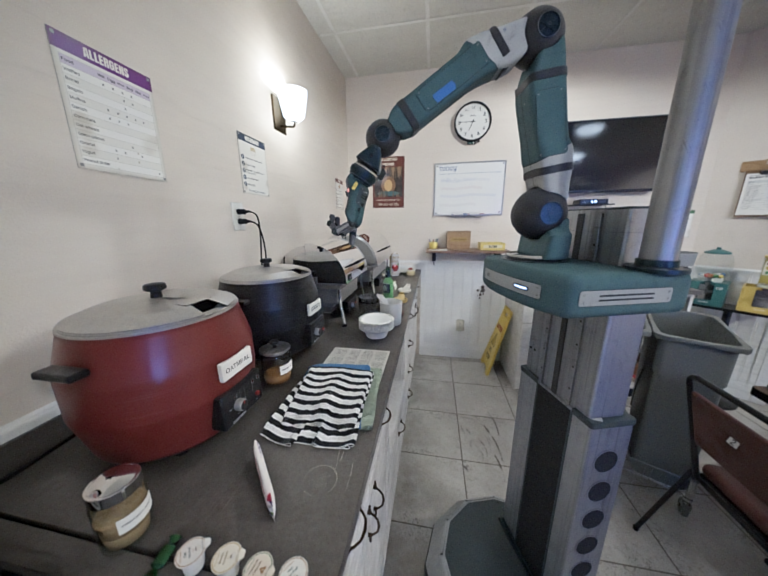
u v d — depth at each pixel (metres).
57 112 0.586
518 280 0.551
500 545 0.954
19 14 0.528
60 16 0.586
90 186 0.646
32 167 0.552
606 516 0.703
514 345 2.253
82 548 0.399
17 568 0.345
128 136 0.719
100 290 0.672
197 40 0.918
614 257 0.560
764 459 0.751
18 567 0.346
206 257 0.983
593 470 0.657
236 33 1.092
